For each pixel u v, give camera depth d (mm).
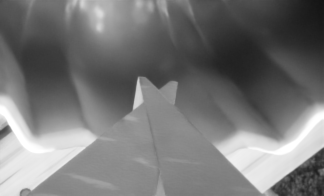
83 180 132
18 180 427
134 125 152
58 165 429
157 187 140
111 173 136
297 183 1154
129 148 144
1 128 418
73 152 429
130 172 137
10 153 421
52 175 132
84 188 130
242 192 135
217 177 138
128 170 137
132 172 137
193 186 135
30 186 430
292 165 464
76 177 133
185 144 148
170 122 155
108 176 135
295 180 1151
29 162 425
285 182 1146
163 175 137
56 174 133
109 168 137
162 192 135
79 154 140
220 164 143
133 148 144
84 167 136
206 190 134
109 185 132
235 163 455
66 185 130
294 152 462
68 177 133
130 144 145
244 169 458
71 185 131
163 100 163
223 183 137
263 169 461
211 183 136
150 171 138
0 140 421
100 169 136
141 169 138
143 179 135
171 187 134
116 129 150
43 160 426
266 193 1090
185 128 153
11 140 420
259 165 459
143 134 149
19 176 426
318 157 1151
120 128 150
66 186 130
